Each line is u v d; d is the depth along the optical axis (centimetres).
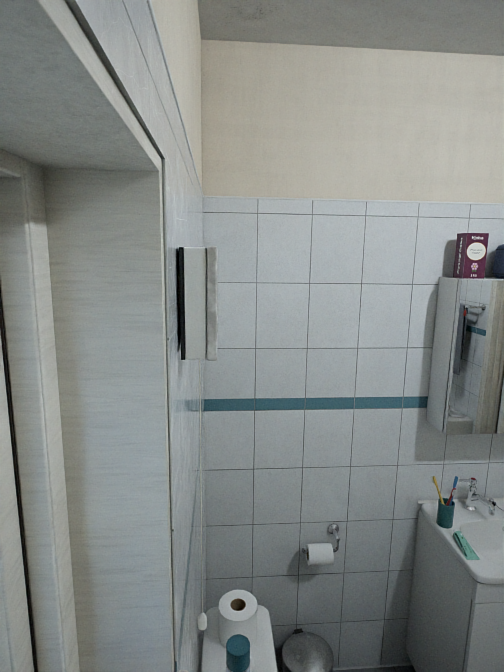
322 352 163.1
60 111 26.0
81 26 19.2
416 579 180.6
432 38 137.6
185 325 58.4
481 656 143.4
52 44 17.7
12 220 39.8
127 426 49.1
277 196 151.5
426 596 171.8
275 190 151.1
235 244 153.1
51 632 48.2
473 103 150.8
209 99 144.0
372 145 150.8
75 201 44.2
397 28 131.9
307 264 156.4
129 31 27.6
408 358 166.3
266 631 121.8
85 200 44.3
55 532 46.3
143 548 52.2
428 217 156.7
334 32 134.8
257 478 170.8
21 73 20.6
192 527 90.7
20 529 45.3
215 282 57.4
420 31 133.4
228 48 141.5
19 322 41.6
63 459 49.2
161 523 51.7
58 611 47.8
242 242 153.2
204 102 144.0
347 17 126.3
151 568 52.8
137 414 49.0
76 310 46.3
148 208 44.9
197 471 111.1
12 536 43.8
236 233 152.4
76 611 53.1
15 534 44.4
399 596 186.5
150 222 45.2
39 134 31.1
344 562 181.1
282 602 182.4
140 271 46.0
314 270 157.0
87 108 25.4
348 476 173.7
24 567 46.2
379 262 158.4
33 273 41.1
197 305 58.0
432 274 160.8
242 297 156.8
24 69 20.1
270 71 143.8
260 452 168.8
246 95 144.6
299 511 175.0
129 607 53.5
